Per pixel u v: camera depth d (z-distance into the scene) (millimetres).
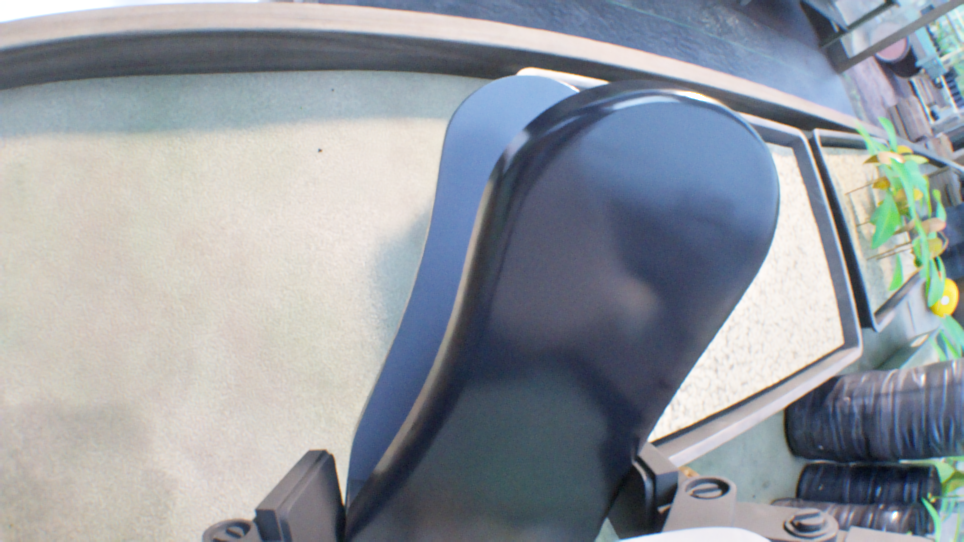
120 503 172
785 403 299
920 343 535
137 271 205
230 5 222
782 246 373
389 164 282
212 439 201
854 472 334
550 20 1579
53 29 172
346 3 1223
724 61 2113
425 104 305
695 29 2068
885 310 461
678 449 247
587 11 1696
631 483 99
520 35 310
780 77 2432
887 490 292
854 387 335
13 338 164
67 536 153
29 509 147
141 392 192
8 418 154
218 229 229
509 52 308
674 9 2033
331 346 239
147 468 183
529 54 314
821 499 347
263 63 256
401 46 276
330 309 243
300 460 115
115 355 190
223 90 249
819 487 354
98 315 190
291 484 99
